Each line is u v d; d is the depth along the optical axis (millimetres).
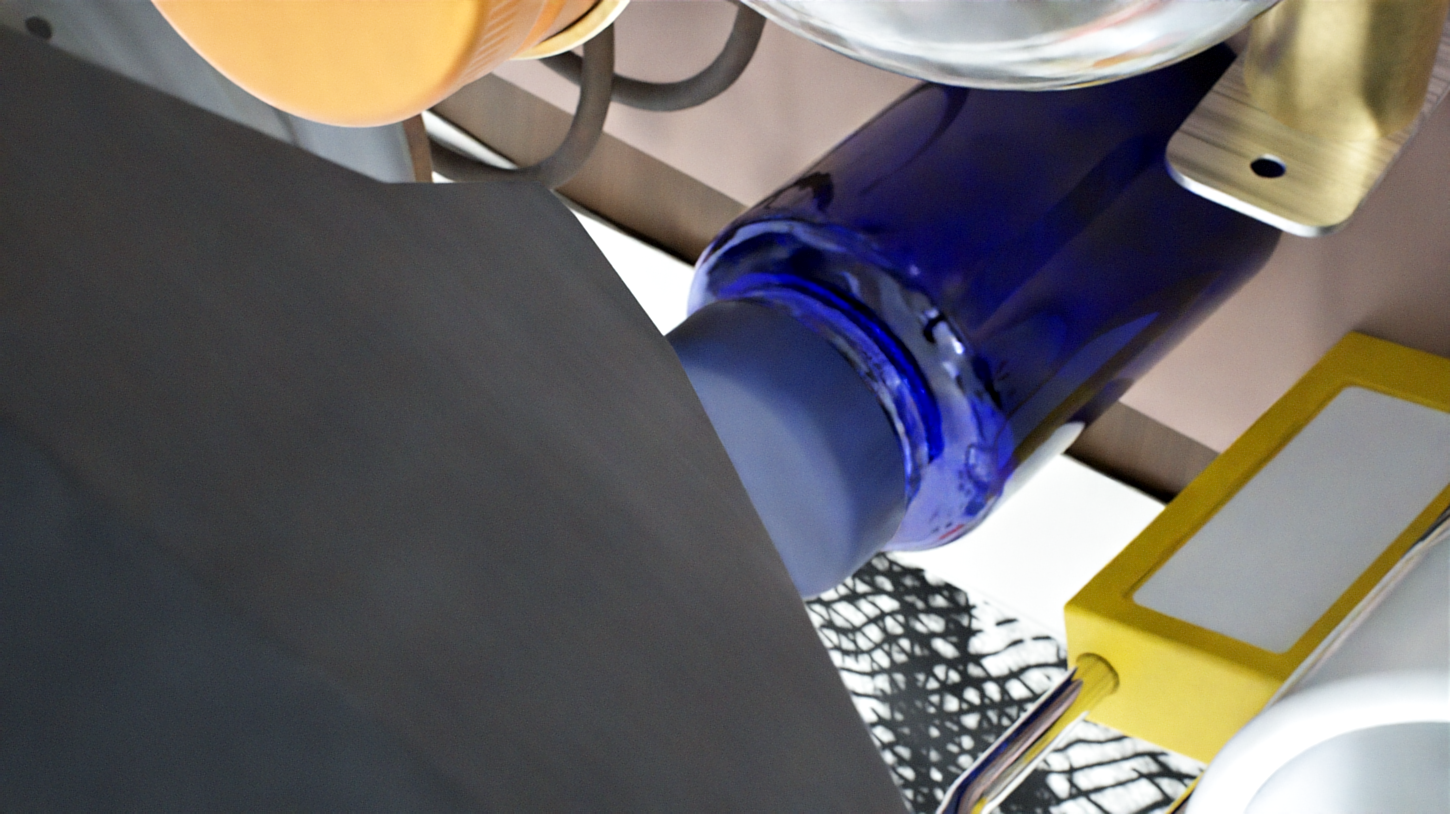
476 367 50
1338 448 491
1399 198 496
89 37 403
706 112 583
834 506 449
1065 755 604
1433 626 365
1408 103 445
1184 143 443
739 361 448
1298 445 493
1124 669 468
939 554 599
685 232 604
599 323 75
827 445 446
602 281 87
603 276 89
